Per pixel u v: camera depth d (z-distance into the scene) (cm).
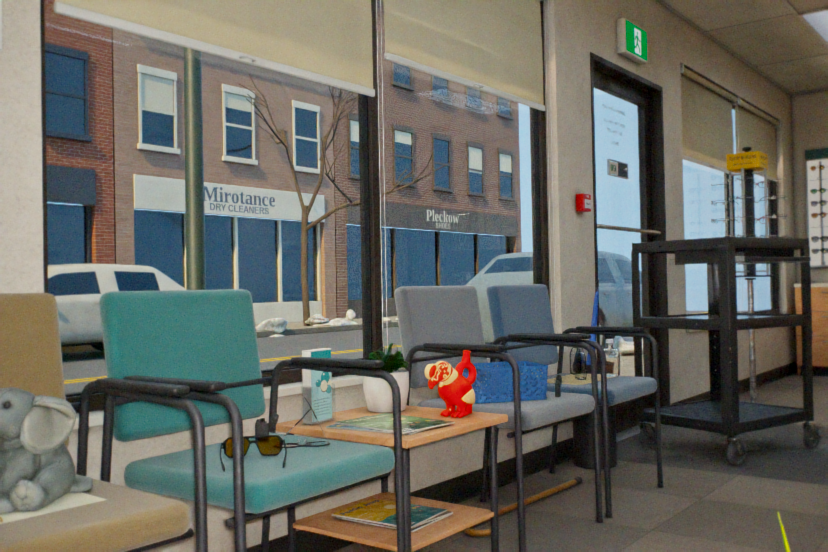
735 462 378.0
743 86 653.0
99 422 201.7
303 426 235.7
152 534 146.8
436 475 315.0
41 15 201.2
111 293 196.2
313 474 178.7
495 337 333.0
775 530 280.4
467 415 249.9
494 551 248.0
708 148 592.8
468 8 348.2
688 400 534.8
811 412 411.0
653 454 409.0
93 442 202.7
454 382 245.3
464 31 345.1
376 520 236.3
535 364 290.1
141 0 221.2
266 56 256.5
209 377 214.0
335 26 281.9
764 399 591.8
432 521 237.7
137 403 195.3
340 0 284.5
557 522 295.0
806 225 768.5
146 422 196.4
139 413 195.3
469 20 348.4
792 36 591.0
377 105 302.1
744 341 637.6
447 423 230.5
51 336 182.7
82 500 155.0
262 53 255.2
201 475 156.6
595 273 429.9
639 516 300.5
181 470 180.8
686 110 558.5
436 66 328.5
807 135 768.0
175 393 160.0
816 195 757.6
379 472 197.3
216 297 220.8
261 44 254.9
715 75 597.5
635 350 421.9
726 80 618.1
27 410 149.9
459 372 249.6
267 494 166.9
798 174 772.8
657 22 509.4
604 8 447.7
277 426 240.3
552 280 401.8
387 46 304.1
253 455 194.4
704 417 398.7
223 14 243.4
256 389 226.3
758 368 666.3
